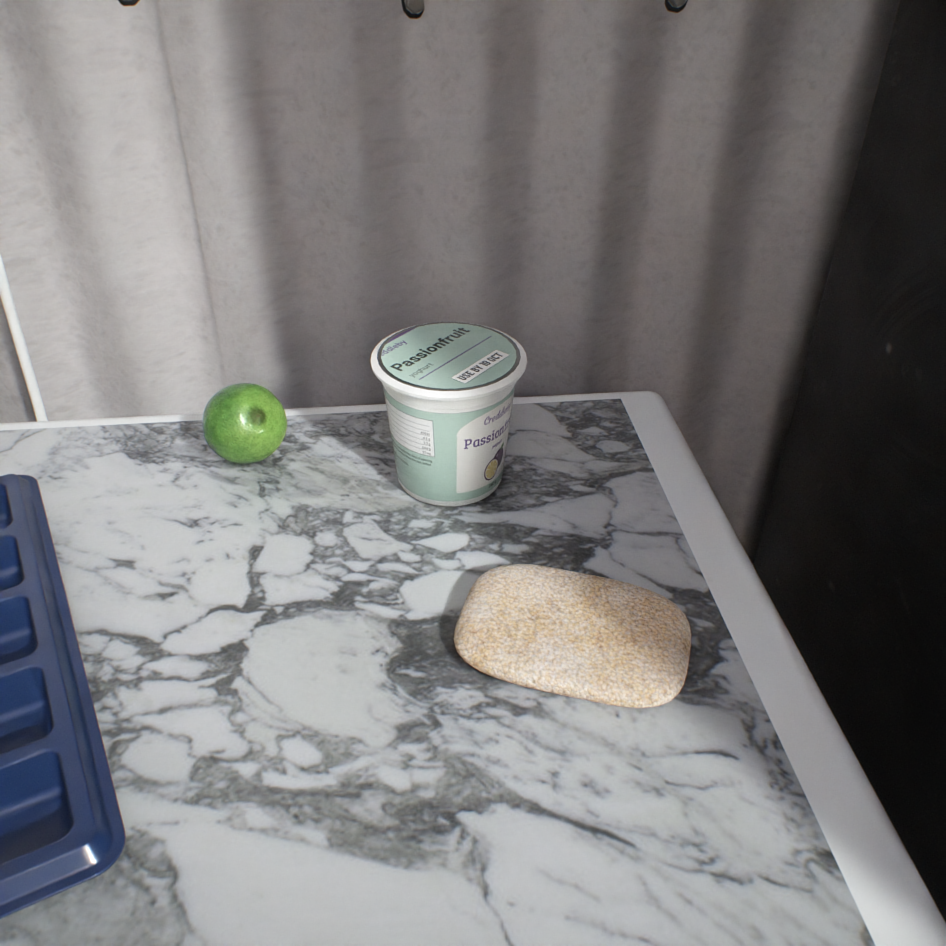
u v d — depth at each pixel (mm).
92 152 511
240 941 270
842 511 575
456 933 273
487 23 495
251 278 567
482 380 401
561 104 538
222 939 271
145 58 501
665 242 598
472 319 602
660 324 631
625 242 594
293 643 369
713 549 421
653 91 542
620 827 303
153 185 540
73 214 537
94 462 470
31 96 501
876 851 298
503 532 428
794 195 585
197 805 308
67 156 514
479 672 357
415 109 533
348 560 410
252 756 324
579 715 341
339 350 612
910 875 292
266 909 279
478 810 307
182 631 373
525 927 275
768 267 618
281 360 610
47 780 303
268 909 279
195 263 571
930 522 481
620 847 297
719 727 337
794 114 559
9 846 290
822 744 332
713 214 577
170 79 504
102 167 518
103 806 287
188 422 502
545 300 615
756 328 645
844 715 588
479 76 511
